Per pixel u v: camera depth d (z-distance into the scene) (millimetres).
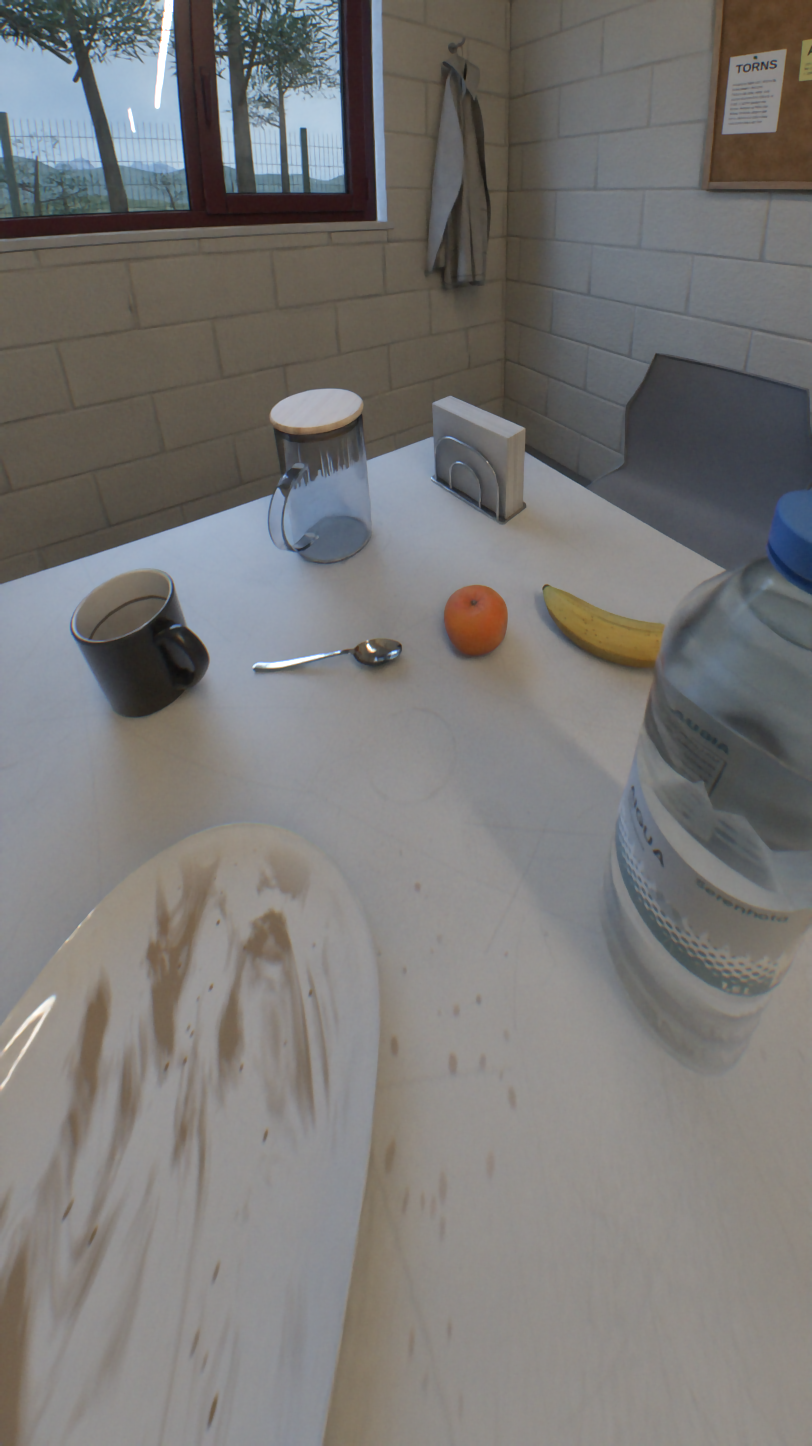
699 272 1329
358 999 172
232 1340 131
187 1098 156
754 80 1102
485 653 378
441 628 412
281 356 1441
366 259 1575
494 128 1825
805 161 1047
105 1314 135
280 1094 156
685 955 143
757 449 892
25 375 993
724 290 1278
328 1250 134
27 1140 153
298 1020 170
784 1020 175
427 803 268
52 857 217
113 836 229
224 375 1333
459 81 1580
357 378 1644
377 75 1498
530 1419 127
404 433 1837
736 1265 140
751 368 1248
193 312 1242
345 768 287
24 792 243
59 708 298
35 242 960
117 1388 130
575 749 305
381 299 1646
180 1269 137
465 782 282
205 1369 130
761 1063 166
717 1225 143
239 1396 127
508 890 222
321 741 304
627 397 1612
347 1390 129
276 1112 153
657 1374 131
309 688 346
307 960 185
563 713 333
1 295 934
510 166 1904
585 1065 165
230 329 1320
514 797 273
